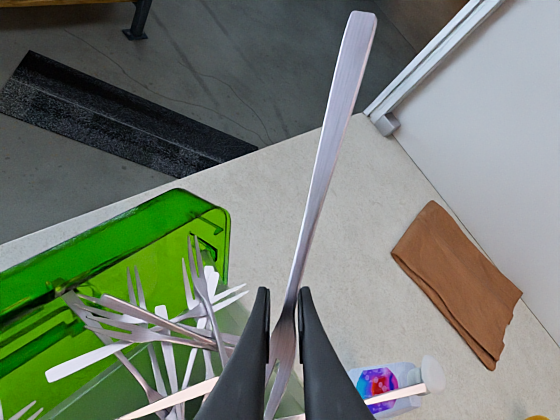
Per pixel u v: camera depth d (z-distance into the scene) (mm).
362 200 862
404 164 999
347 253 769
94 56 1827
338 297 710
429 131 972
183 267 374
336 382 124
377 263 794
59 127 1577
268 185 757
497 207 929
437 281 838
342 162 890
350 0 3331
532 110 821
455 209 996
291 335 161
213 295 372
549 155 828
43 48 1720
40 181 1451
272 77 2364
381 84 2921
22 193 1403
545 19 759
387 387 562
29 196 1409
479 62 854
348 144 931
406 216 906
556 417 827
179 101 1939
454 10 4428
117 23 1989
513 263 948
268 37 2535
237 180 727
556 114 797
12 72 1600
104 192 1545
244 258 658
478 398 752
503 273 972
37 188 1434
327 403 117
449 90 912
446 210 991
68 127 1595
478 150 914
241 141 2002
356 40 133
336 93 138
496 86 848
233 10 2495
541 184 855
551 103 796
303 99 2404
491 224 951
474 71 866
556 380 883
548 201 858
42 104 1593
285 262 692
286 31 2663
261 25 2561
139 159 1677
